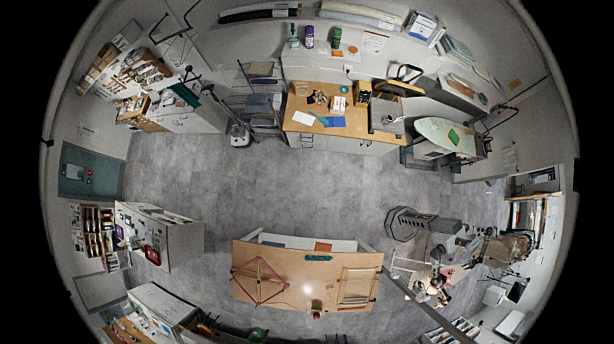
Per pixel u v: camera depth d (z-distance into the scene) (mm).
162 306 1457
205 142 2436
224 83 1768
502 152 1181
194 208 2276
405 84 1097
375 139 1616
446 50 726
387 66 1297
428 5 517
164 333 1054
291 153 2410
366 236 2239
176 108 1572
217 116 2143
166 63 1177
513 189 2325
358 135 1620
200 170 2367
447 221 1168
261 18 761
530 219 1313
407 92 1180
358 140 1771
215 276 2113
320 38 1104
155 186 2317
